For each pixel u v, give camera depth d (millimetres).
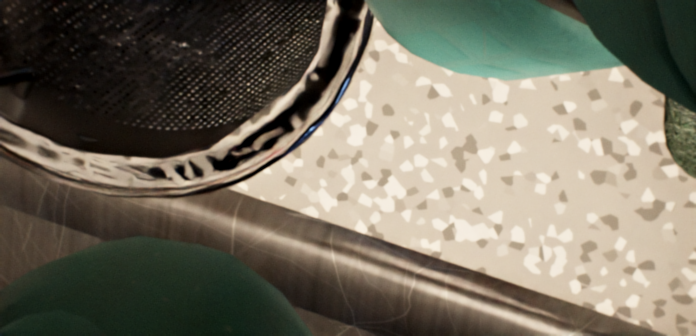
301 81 203
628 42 83
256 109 221
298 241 300
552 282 289
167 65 244
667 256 279
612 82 269
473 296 292
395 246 297
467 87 279
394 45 280
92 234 318
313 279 302
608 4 82
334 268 299
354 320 304
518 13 103
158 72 242
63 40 241
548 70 114
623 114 271
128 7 254
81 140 222
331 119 291
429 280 294
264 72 239
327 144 294
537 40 104
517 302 290
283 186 301
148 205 309
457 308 293
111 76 238
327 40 199
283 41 251
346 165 294
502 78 121
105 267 97
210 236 306
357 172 294
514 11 103
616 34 84
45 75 233
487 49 111
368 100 287
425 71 280
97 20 248
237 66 244
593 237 282
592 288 286
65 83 234
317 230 300
